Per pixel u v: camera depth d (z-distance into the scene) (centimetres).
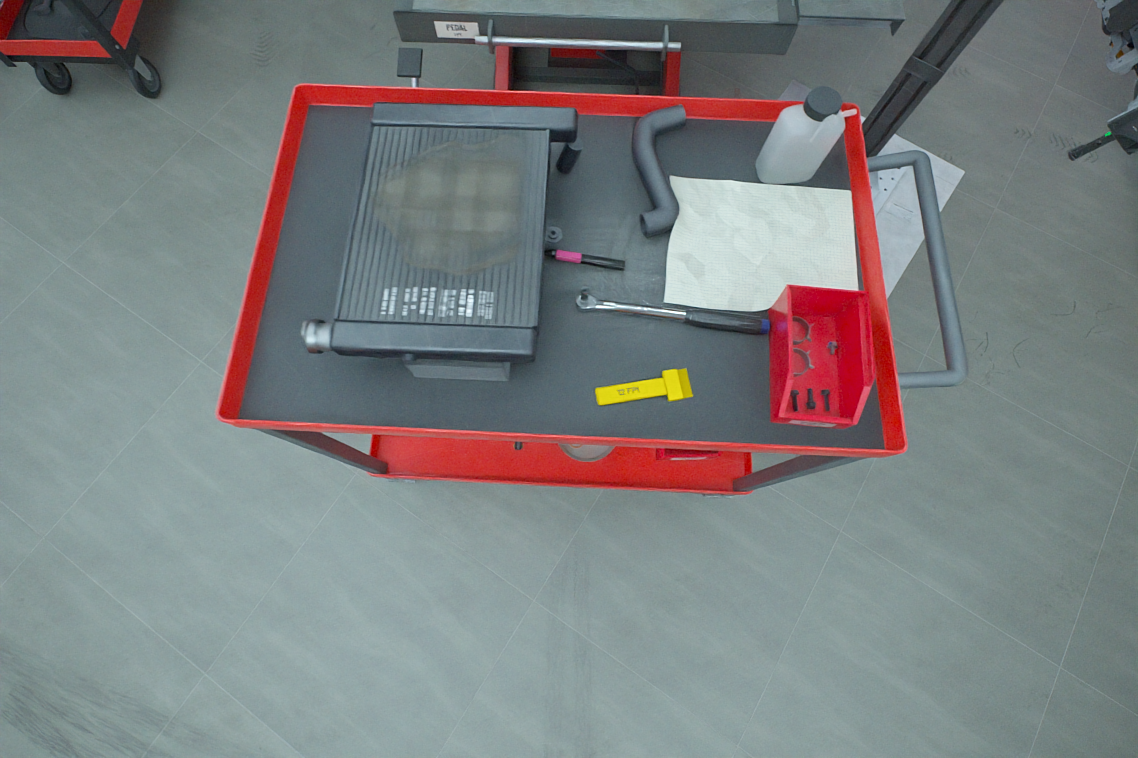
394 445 127.3
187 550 143.4
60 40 163.0
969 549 142.8
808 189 81.6
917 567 141.5
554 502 146.8
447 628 137.6
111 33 163.6
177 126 184.1
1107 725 130.5
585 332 75.0
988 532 144.0
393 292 67.1
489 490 147.8
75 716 132.0
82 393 156.3
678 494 147.3
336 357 74.0
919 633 136.8
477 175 71.7
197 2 200.6
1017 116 184.0
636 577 141.1
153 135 183.0
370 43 194.6
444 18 103.5
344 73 190.6
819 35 194.9
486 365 67.1
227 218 173.4
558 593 140.0
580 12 102.1
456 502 146.9
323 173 82.9
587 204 81.1
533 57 192.4
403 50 154.7
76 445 151.8
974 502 146.3
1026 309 163.0
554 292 76.8
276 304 76.4
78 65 192.0
